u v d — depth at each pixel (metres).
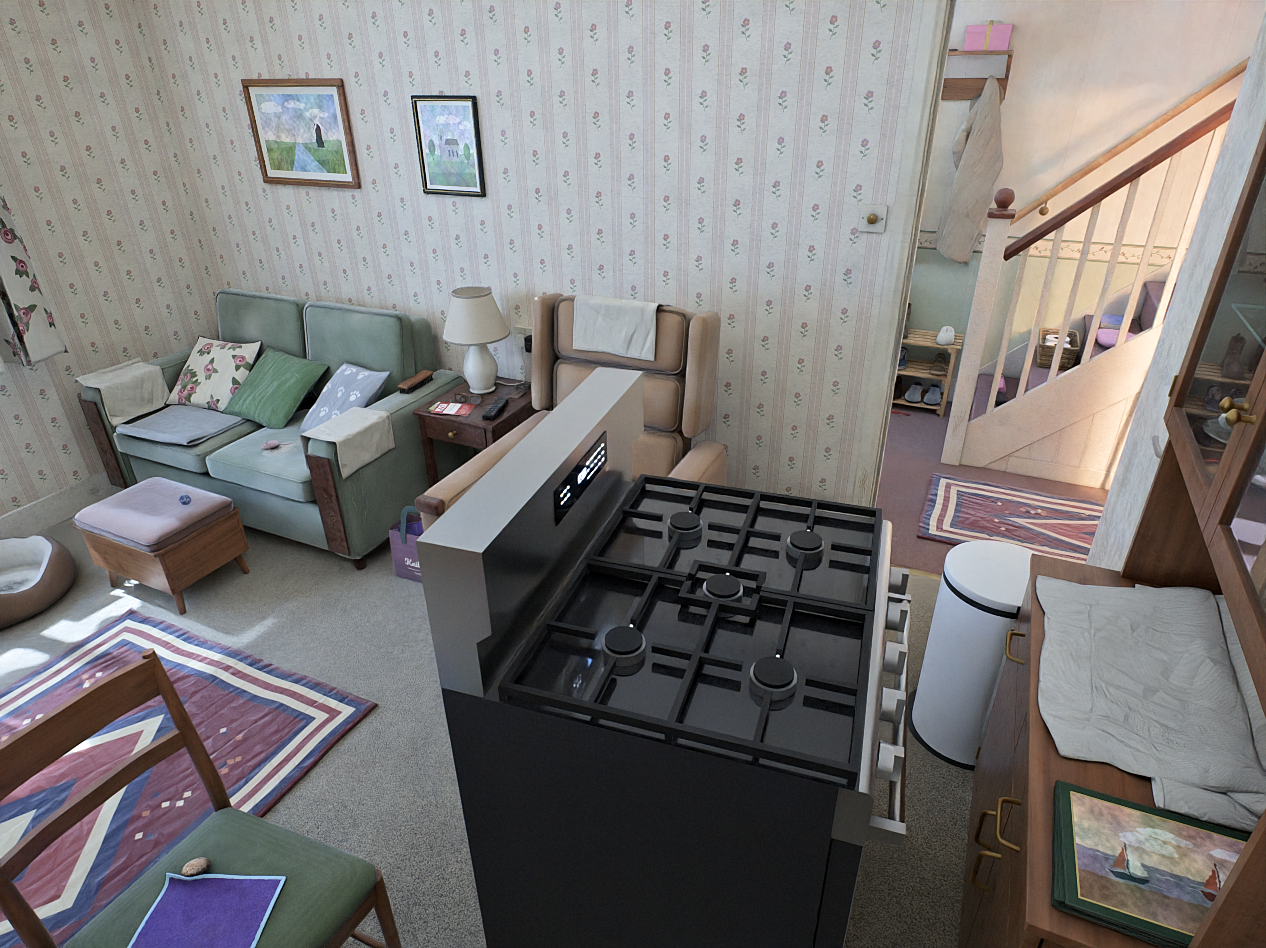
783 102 2.428
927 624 2.782
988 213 3.298
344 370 3.269
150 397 3.488
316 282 3.624
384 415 2.983
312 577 3.086
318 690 2.513
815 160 2.462
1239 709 1.309
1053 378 3.513
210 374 3.518
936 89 2.261
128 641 2.745
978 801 1.863
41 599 2.866
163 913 1.380
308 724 2.388
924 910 1.849
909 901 1.870
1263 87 1.771
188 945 1.329
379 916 1.524
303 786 2.191
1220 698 1.330
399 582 3.049
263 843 1.506
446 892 1.905
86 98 3.262
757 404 2.928
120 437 3.314
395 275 3.403
